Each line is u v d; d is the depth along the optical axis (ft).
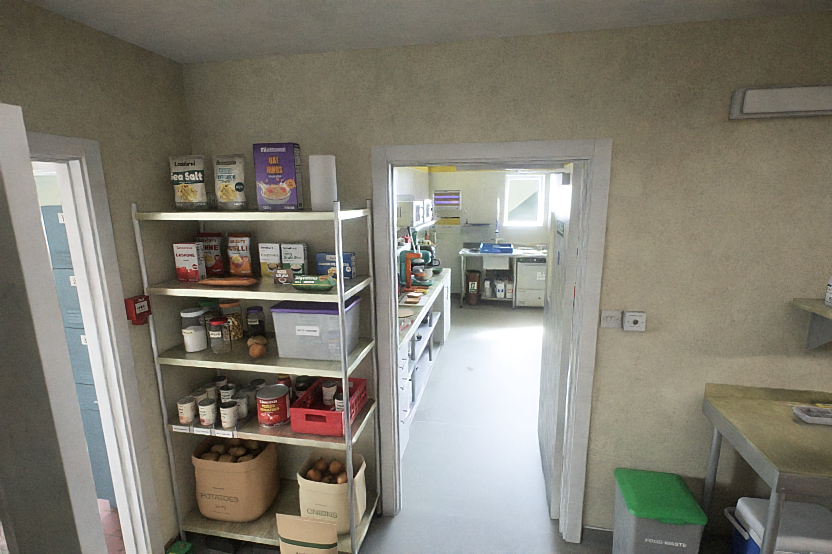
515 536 7.421
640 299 6.281
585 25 5.529
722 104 5.571
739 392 6.240
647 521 5.812
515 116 6.099
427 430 10.762
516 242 22.863
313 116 6.680
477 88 6.121
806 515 5.701
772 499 4.910
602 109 5.860
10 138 2.014
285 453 8.150
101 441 7.623
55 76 4.994
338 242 5.487
